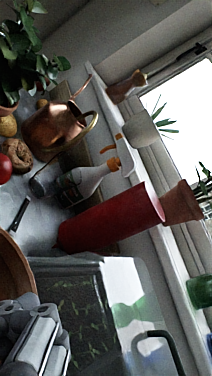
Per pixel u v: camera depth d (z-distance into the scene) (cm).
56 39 109.1
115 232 36.2
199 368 37.5
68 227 40.0
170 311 45.8
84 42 94.2
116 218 35.6
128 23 82.8
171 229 65.3
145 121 64.2
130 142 68.1
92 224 37.4
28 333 9.9
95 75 79.0
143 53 84.2
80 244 38.6
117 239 37.5
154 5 78.3
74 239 38.8
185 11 72.1
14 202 42.1
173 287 44.7
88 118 77.0
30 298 15.7
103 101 71.8
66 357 11.6
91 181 51.7
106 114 69.3
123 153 49.1
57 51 104.0
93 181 51.6
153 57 86.9
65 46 101.7
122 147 49.2
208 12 74.1
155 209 33.4
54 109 51.6
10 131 47.2
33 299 15.8
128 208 34.8
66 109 52.3
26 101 65.4
